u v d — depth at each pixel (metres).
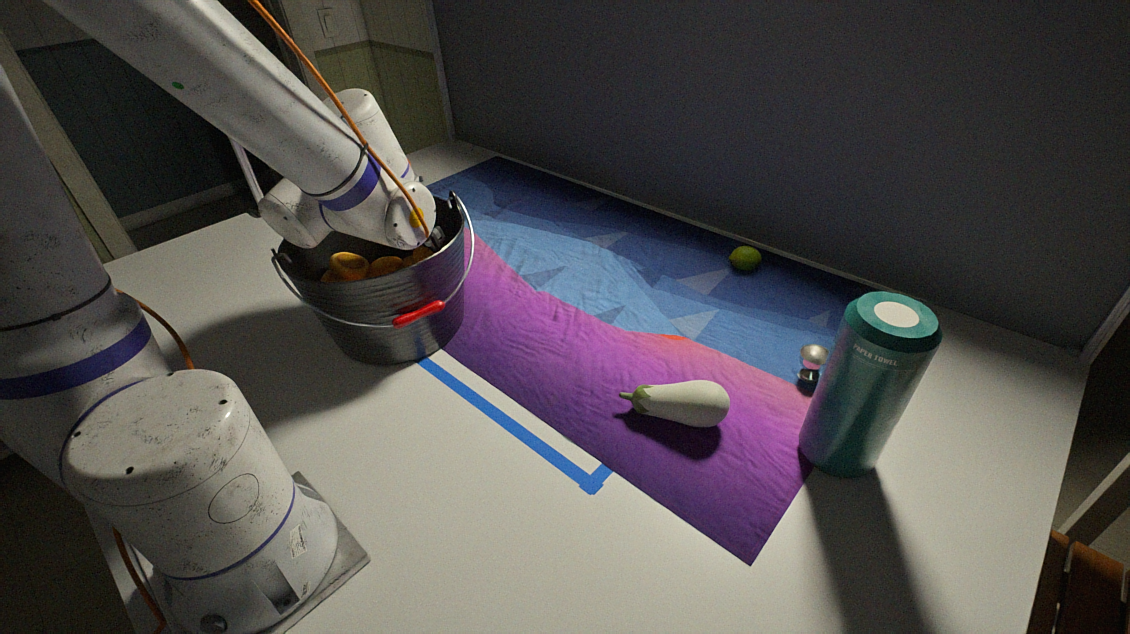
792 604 0.672
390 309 0.935
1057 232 0.939
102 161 3.194
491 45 1.664
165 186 3.473
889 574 0.697
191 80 0.504
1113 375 2.126
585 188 1.640
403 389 0.994
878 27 0.973
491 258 1.342
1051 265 0.967
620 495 0.802
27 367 0.542
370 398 0.979
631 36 1.321
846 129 1.090
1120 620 1.059
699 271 1.262
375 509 0.799
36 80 2.868
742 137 1.250
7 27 2.722
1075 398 0.917
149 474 0.502
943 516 0.757
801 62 1.088
